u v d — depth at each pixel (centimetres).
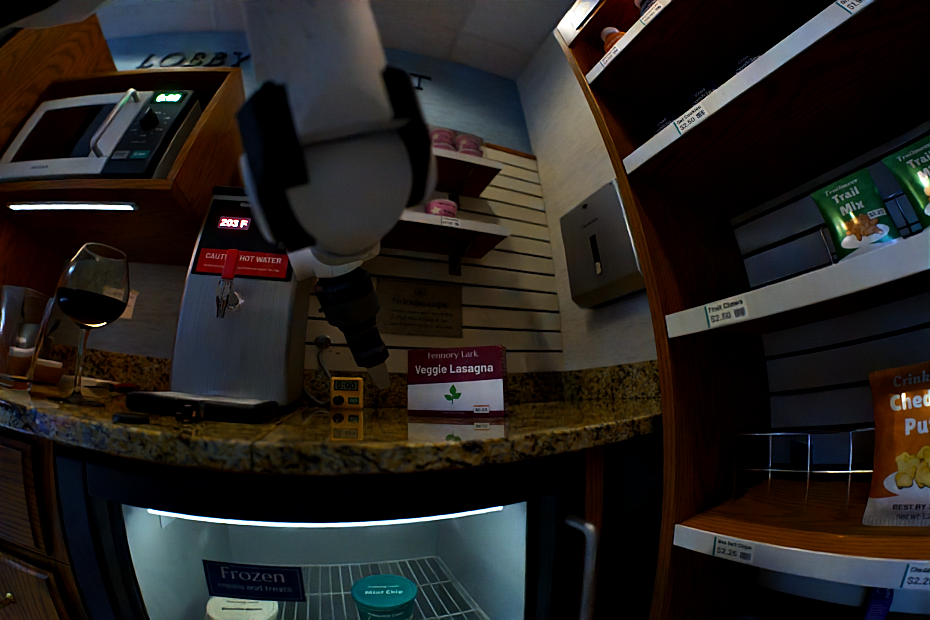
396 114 17.9
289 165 16.3
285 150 15.7
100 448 17.2
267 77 14.3
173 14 82.2
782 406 42.2
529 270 115.4
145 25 81.0
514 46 133.8
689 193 48.8
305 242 21.7
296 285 55.7
